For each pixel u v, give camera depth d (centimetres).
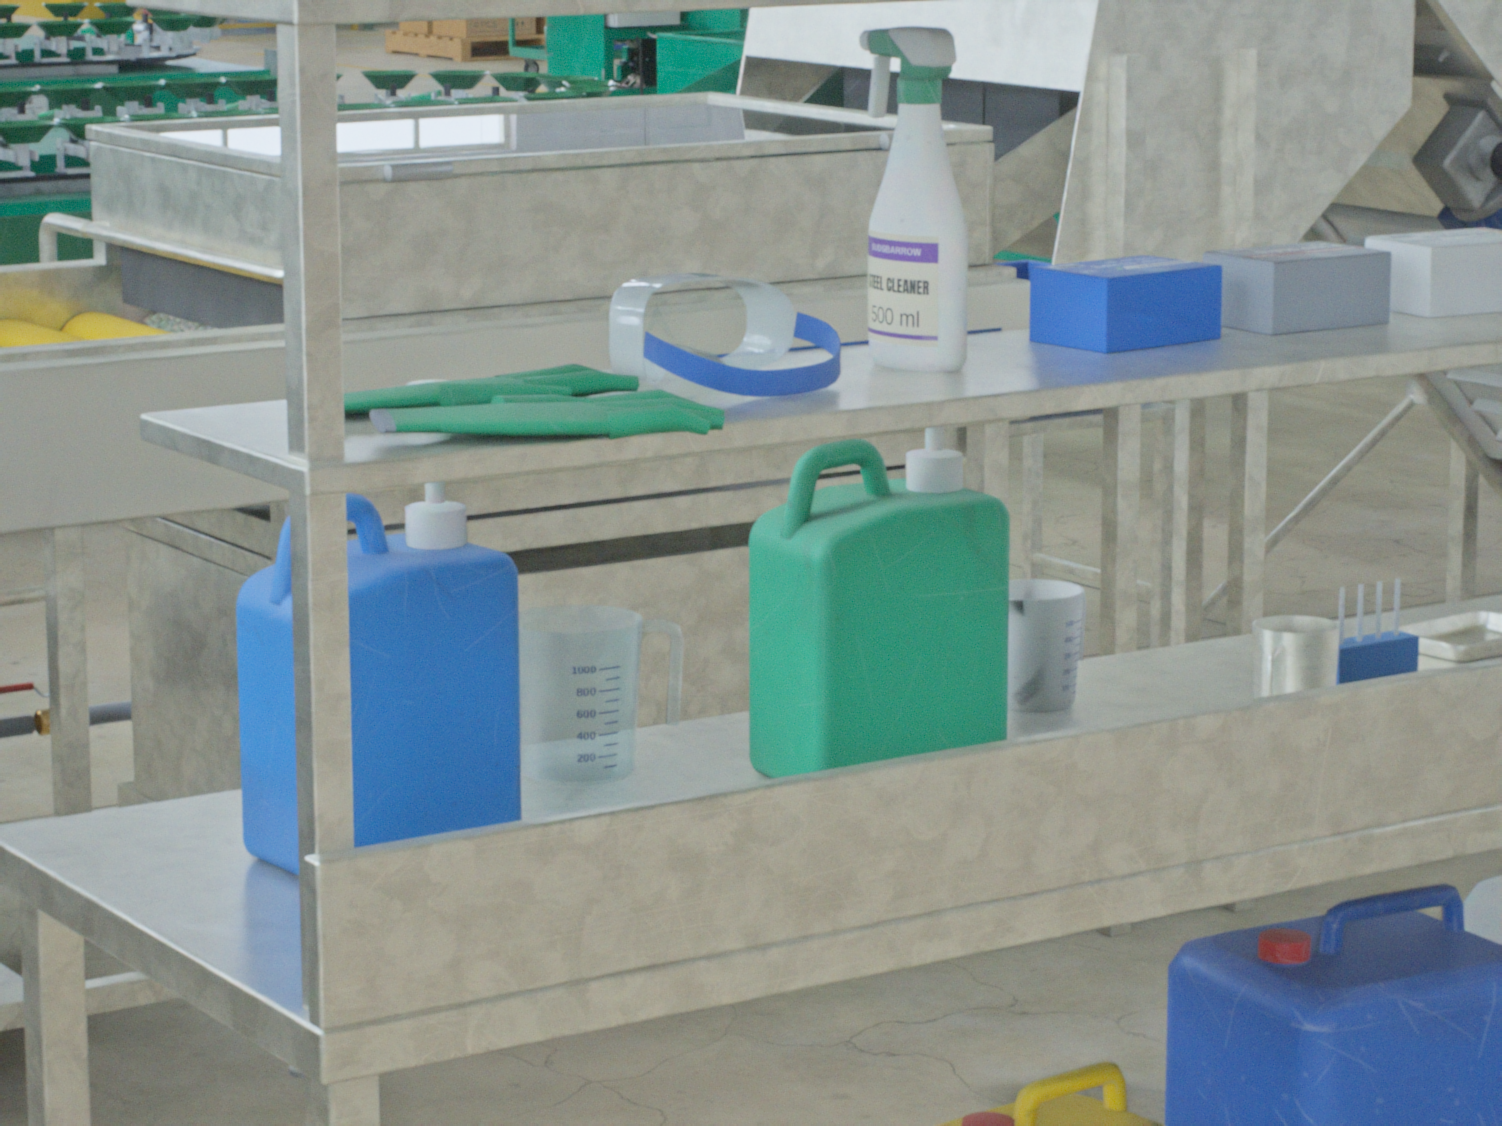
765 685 326.5
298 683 262.4
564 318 508.2
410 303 504.5
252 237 513.3
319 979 262.6
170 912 290.9
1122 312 305.9
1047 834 295.1
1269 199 565.5
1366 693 310.7
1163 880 302.2
